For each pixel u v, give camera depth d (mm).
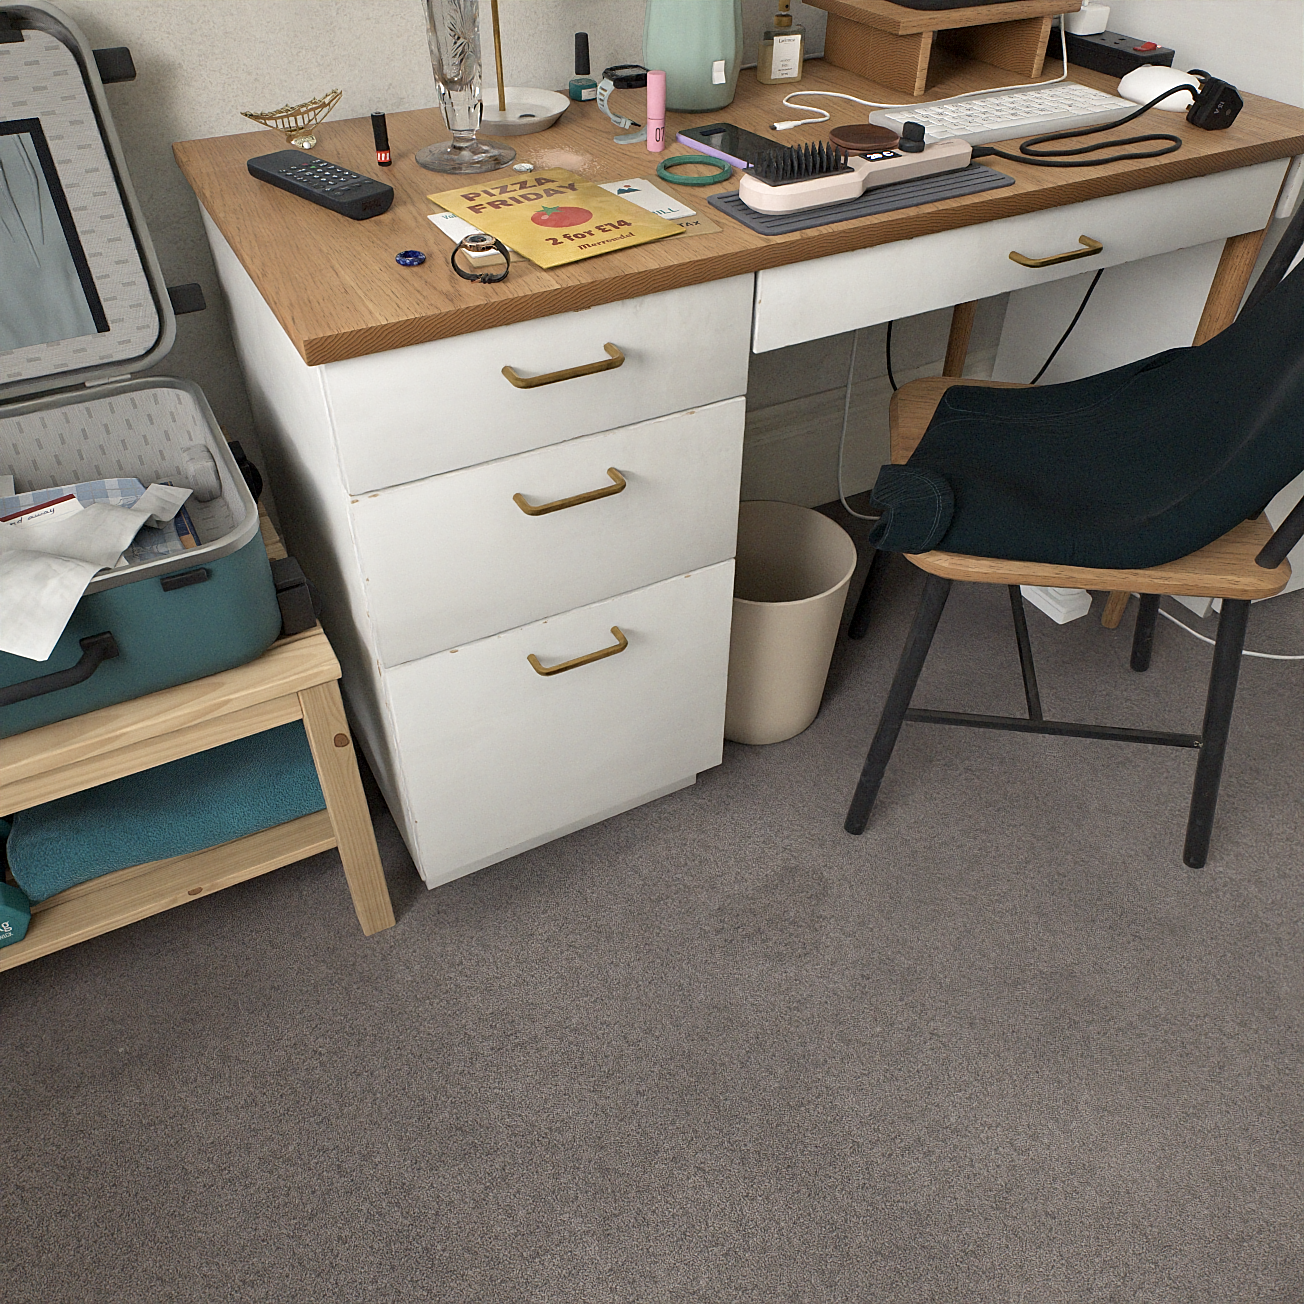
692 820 1447
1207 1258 1044
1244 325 1193
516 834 1301
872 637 1730
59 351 1143
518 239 961
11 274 1105
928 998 1251
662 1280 1027
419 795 1185
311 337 829
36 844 1159
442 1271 1032
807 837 1426
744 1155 1116
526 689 1168
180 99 1189
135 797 1223
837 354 1849
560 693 1196
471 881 1371
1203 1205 1080
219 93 1203
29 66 1066
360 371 874
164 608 942
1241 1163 1111
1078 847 1416
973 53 1466
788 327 1052
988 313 1962
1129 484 1166
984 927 1323
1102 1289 1023
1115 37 1433
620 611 1167
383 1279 1027
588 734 1258
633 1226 1063
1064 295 1817
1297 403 987
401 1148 1120
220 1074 1179
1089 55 1425
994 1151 1120
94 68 1071
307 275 915
